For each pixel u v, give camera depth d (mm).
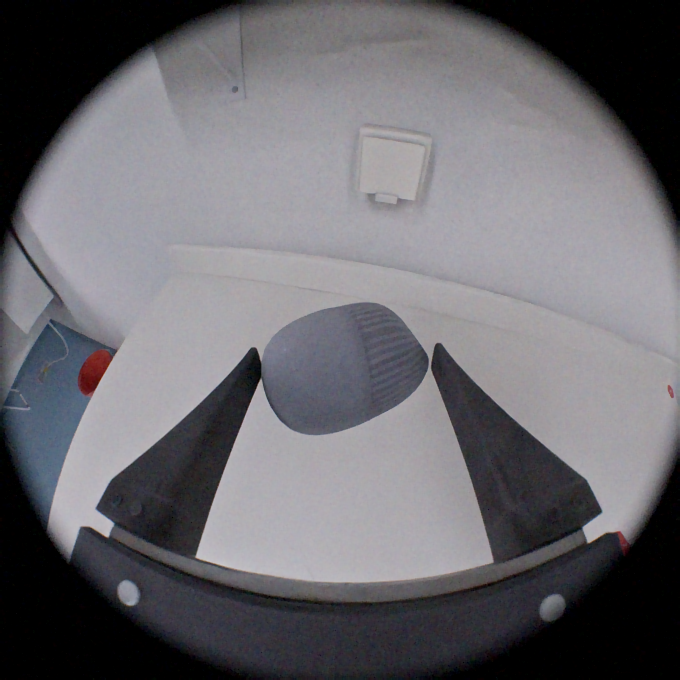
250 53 143
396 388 108
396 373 105
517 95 133
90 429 231
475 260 317
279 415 108
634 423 252
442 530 204
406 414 282
